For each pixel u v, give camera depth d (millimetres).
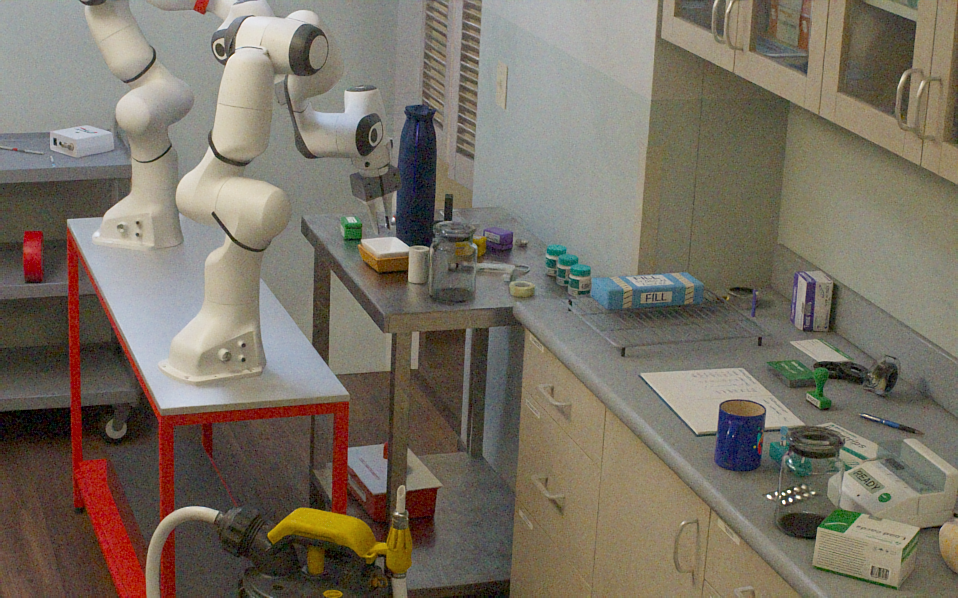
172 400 3738
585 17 4411
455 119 5494
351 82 5907
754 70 3608
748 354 3866
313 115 4200
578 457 3862
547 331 3944
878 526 2941
